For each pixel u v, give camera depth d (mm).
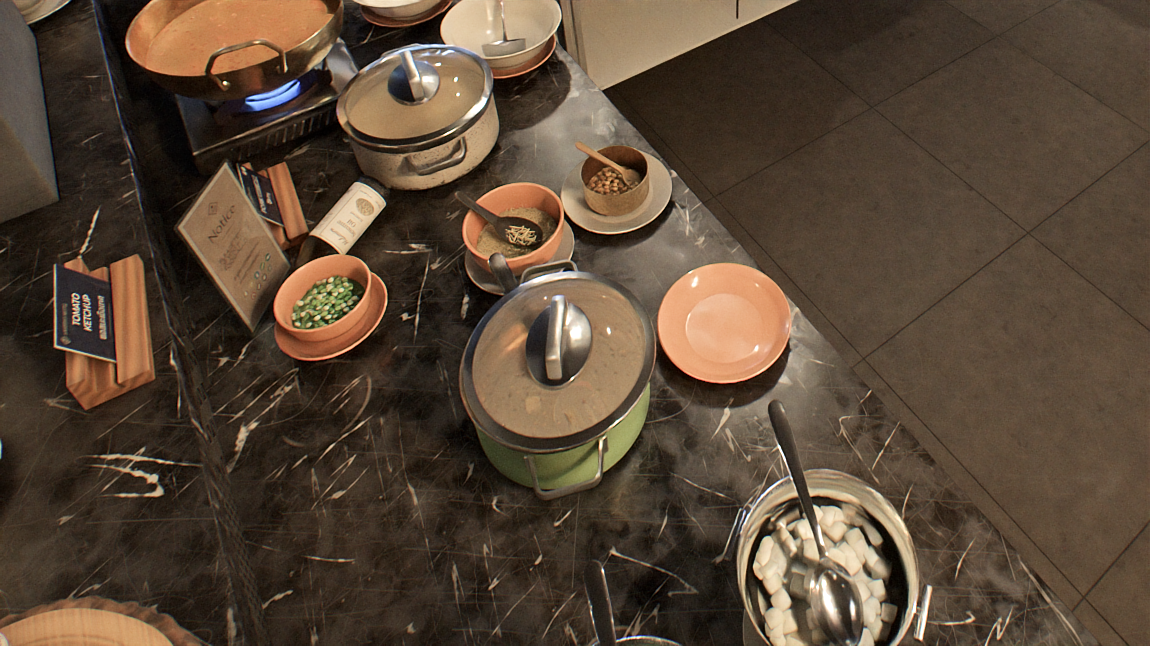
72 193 1069
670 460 1035
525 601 915
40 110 1160
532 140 1460
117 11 1731
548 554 952
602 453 952
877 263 2211
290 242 1275
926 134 2589
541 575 935
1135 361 2002
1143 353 2019
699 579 934
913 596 782
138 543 754
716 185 2415
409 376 1116
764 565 833
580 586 927
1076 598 1612
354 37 1675
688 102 2686
